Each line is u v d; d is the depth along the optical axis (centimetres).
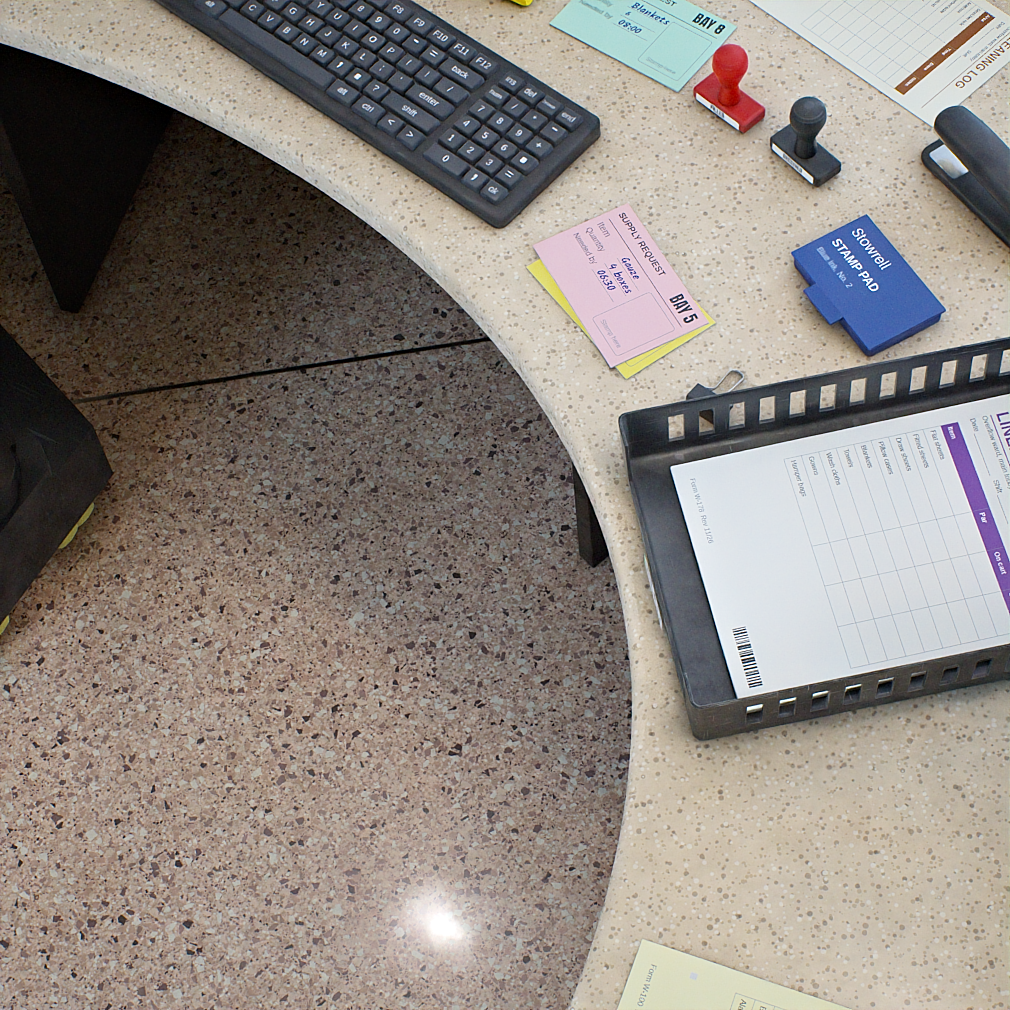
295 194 288.3
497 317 183.5
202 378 274.7
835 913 156.0
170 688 253.5
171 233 286.4
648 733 163.8
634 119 193.0
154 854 243.4
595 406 178.4
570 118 190.3
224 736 250.0
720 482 173.1
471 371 272.6
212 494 266.2
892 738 162.3
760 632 166.3
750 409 172.6
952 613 166.1
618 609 254.8
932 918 155.3
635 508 172.4
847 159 189.3
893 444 173.8
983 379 175.2
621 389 179.1
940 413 174.9
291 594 258.6
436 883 239.6
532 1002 232.3
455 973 234.5
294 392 272.8
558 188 189.7
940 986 152.9
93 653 256.4
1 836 245.7
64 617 259.0
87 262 280.0
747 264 184.5
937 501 171.0
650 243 185.6
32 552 251.3
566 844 240.9
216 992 235.1
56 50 203.6
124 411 273.0
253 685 253.0
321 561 260.6
